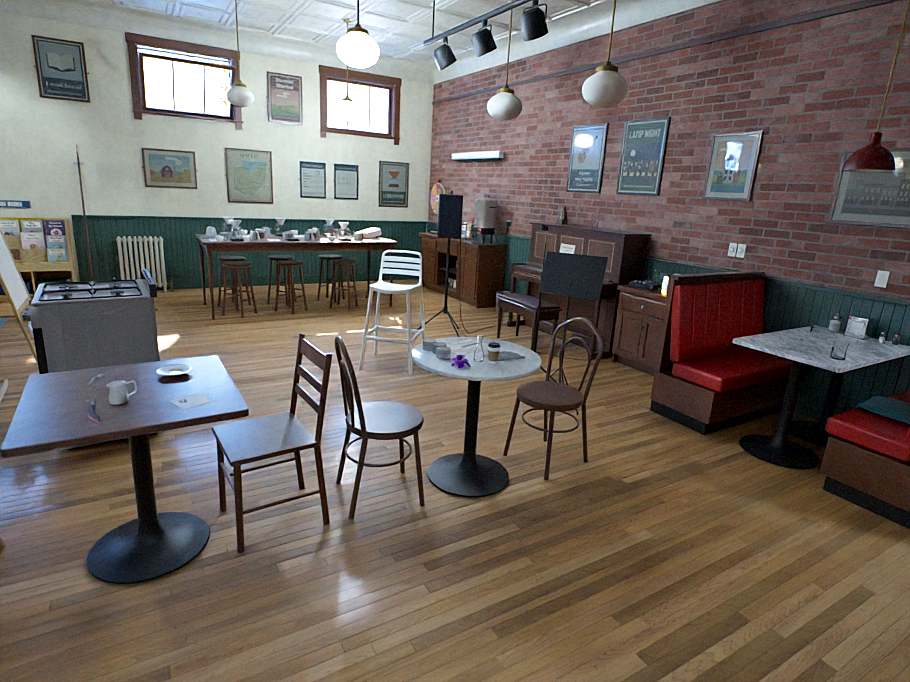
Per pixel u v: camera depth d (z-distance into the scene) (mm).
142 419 1923
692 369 3839
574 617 2093
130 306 3098
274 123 7828
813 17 3969
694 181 4954
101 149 6857
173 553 2282
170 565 2225
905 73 3551
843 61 3850
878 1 3624
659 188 5275
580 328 5901
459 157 8203
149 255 7421
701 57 4786
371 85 8509
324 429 3574
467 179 8288
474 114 7967
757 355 4243
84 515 2550
